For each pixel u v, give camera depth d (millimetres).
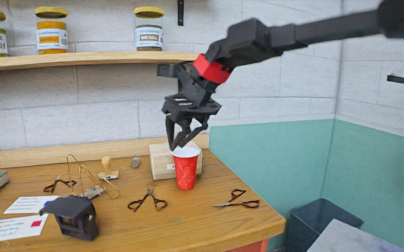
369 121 1002
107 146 803
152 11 628
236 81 940
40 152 715
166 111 346
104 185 608
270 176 1154
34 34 623
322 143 1240
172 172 667
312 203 1187
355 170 1103
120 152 827
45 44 543
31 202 486
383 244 385
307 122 1150
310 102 1124
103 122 792
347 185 1158
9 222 400
